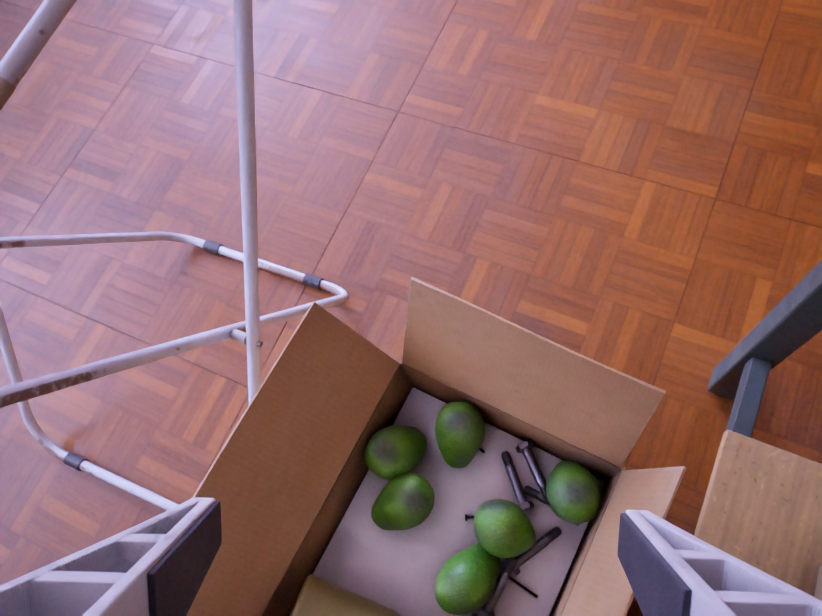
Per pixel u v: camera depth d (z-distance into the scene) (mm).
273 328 1168
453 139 1266
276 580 741
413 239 1195
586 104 1252
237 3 570
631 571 109
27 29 398
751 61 1234
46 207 1347
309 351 748
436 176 1239
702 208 1136
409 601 805
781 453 768
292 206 1261
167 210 1300
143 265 1259
